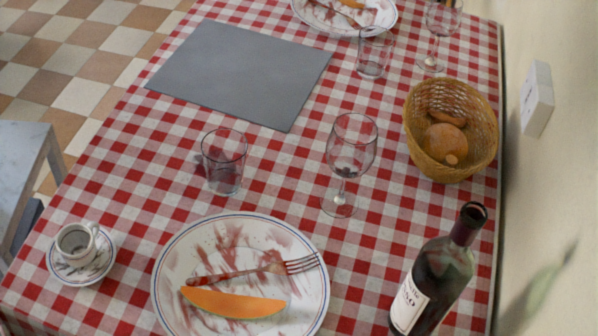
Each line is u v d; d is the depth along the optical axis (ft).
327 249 2.813
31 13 8.229
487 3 5.626
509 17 4.252
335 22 4.110
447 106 3.523
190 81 3.544
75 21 8.097
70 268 2.572
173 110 3.375
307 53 3.831
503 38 4.356
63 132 6.521
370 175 3.161
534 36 3.291
